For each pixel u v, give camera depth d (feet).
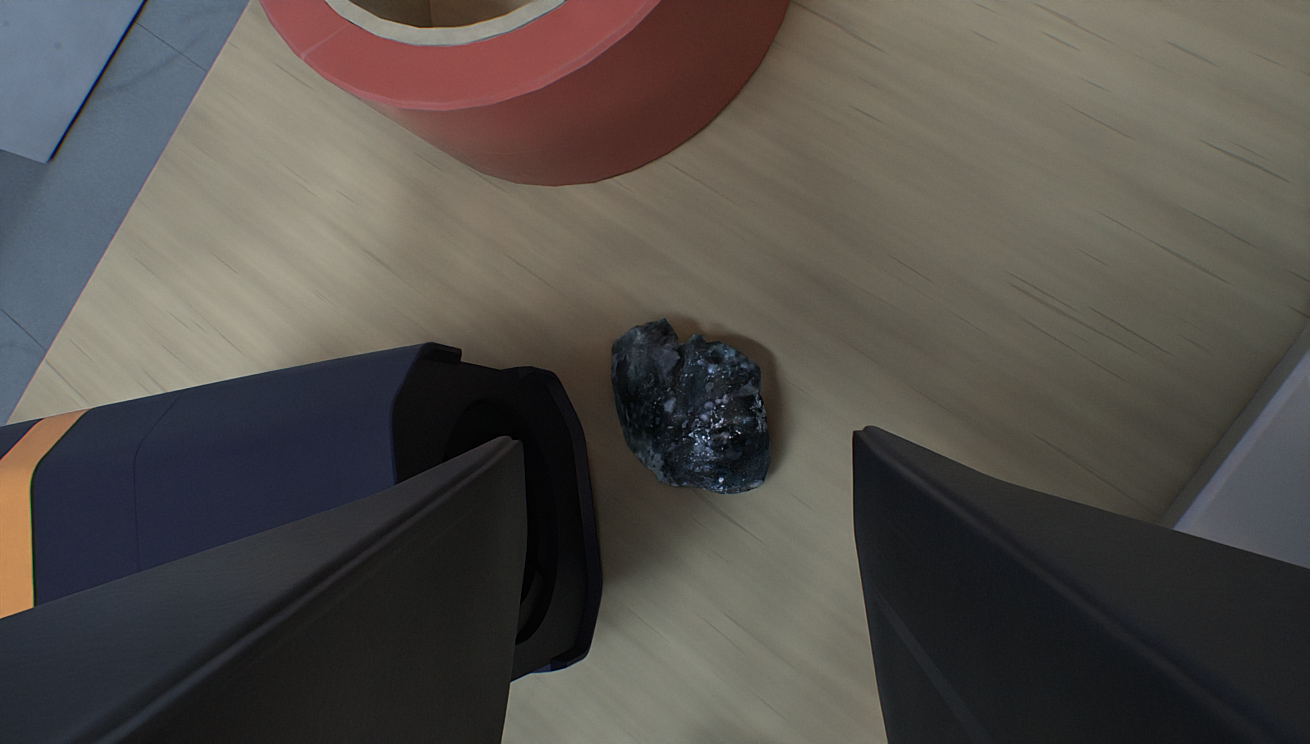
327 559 0.189
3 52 4.315
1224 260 0.531
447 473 0.269
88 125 4.761
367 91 0.537
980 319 0.569
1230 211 0.532
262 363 0.733
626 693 0.615
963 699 0.211
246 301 0.743
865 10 0.610
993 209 0.573
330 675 0.177
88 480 0.455
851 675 0.572
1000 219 0.571
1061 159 0.563
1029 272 0.563
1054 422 0.550
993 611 0.191
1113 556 0.172
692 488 0.615
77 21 4.494
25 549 0.463
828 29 0.617
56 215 4.769
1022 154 0.571
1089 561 0.170
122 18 4.657
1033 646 0.171
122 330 0.780
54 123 4.699
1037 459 0.551
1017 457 0.555
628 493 0.629
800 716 0.579
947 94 0.588
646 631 0.615
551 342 0.657
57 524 0.458
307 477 0.419
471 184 0.690
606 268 0.650
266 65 0.760
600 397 0.642
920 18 0.598
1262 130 0.531
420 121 0.553
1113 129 0.556
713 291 0.624
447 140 0.588
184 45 4.614
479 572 0.271
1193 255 0.536
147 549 0.440
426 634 0.227
